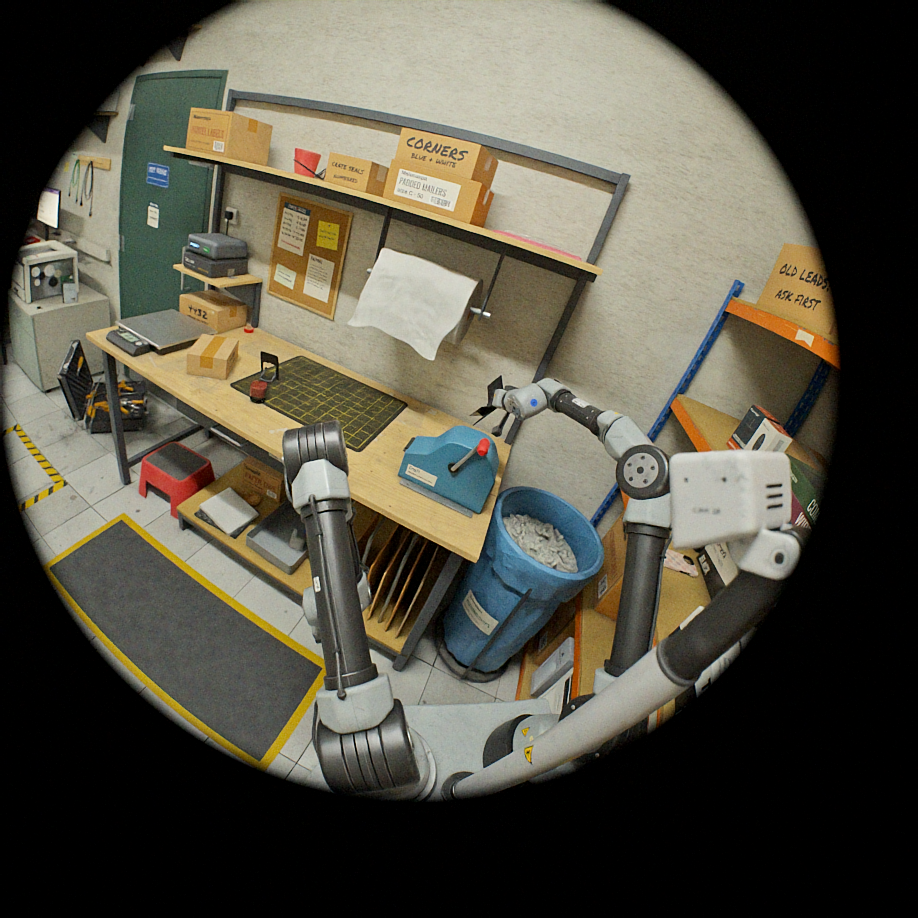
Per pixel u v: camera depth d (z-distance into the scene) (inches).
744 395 47.52
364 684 17.76
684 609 33.66
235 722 42.00
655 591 22.90
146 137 71.05
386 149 54.89
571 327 53.75
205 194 69.90
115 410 62.44
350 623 19.74
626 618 22.85
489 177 45.72
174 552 61.97
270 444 45.51
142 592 53.46
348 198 58.02
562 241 50.48
